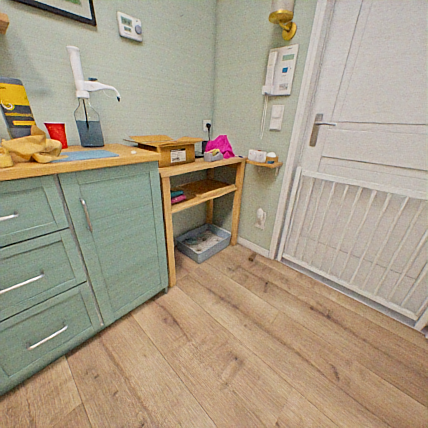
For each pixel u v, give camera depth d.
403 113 0.974
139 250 1.008
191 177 1.679
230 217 1.847
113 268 0.931
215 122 1.640
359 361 0.970
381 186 1.057
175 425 0.744
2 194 0.581
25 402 0.787
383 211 1.086
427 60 0.877
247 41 1.276
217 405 0.801
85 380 0.859
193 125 1.522
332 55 1.089
